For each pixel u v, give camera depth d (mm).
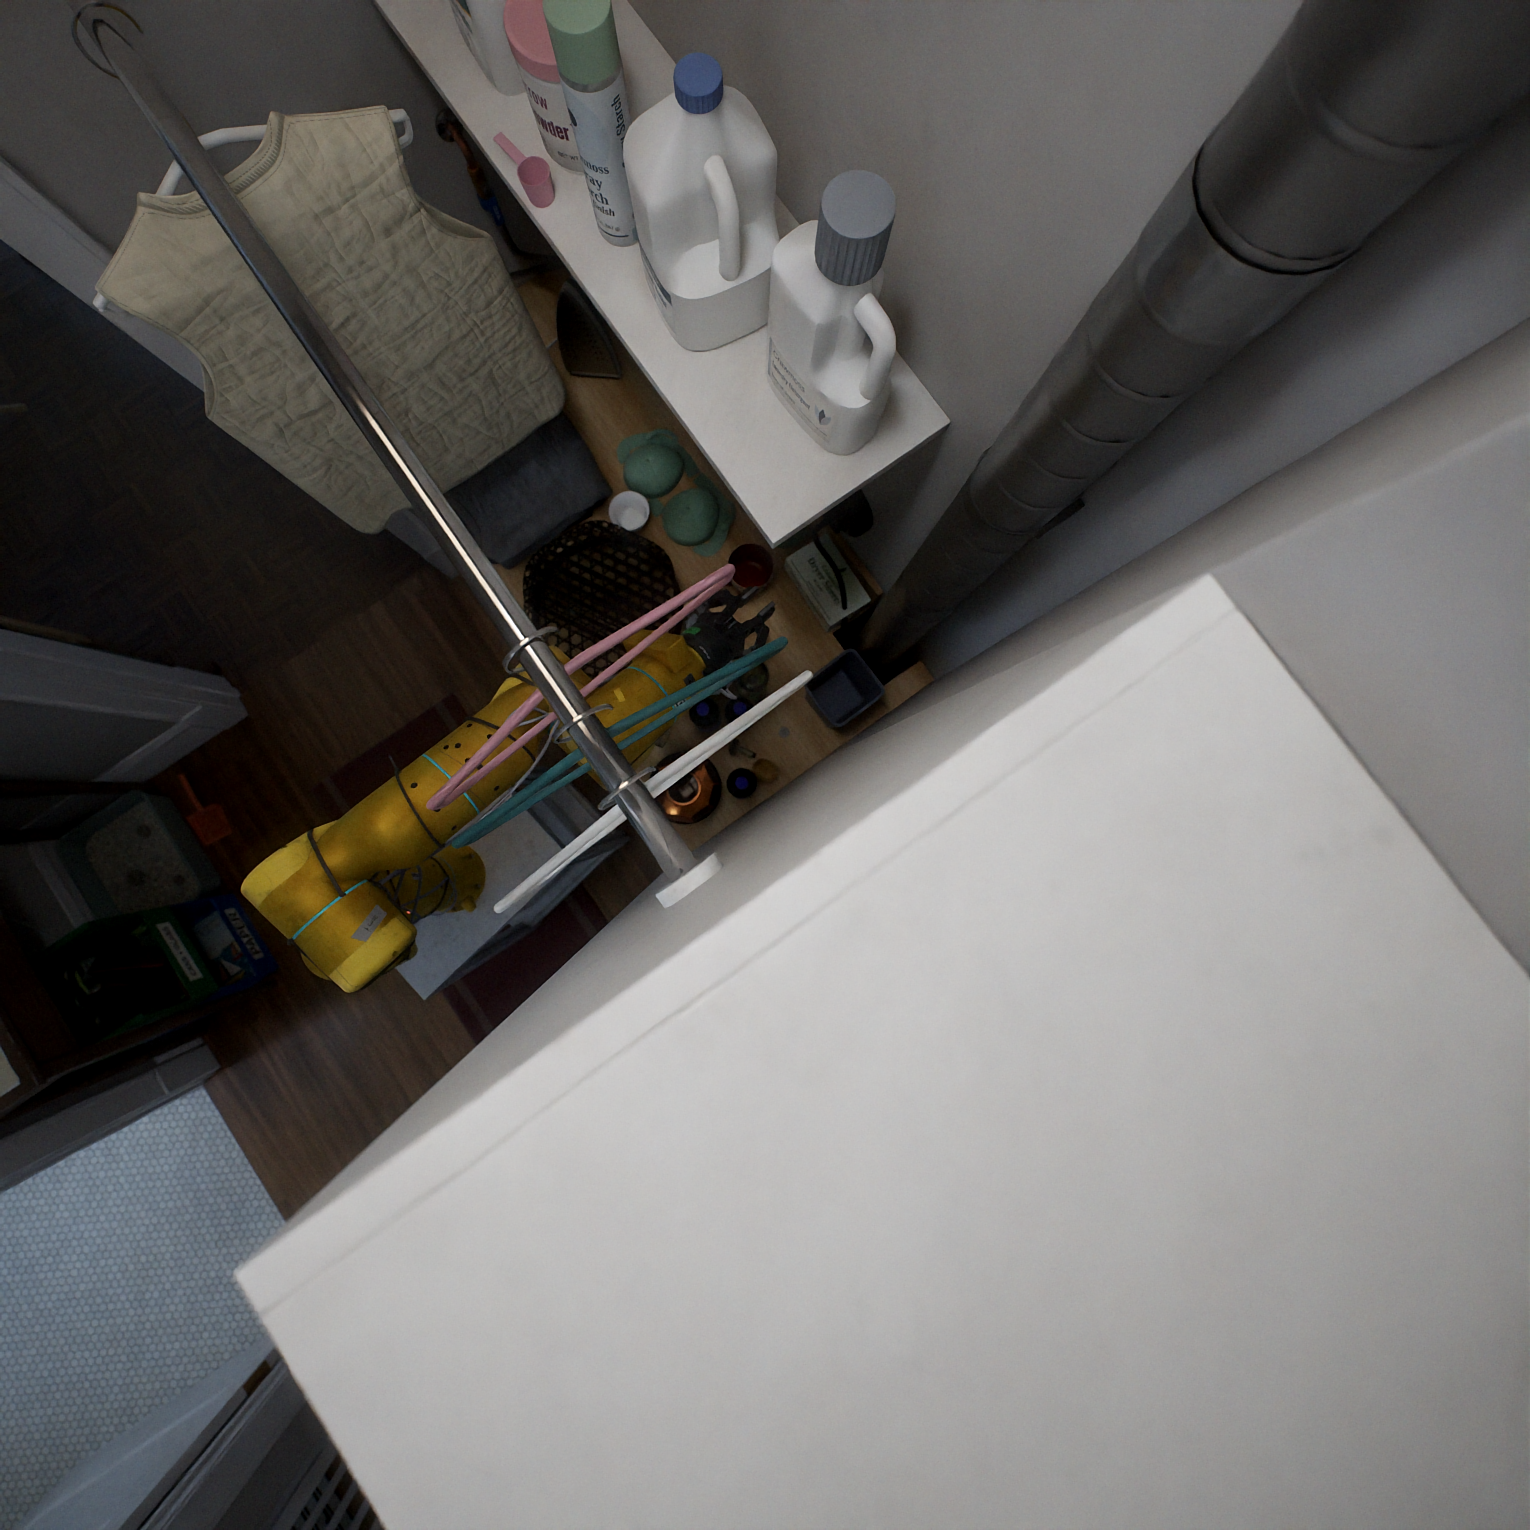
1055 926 243
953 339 735
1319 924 243
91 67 847
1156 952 242
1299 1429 228
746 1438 228
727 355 834
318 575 2369
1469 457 166
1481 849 229
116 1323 2150
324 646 2346
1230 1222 234
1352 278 401
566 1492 226
